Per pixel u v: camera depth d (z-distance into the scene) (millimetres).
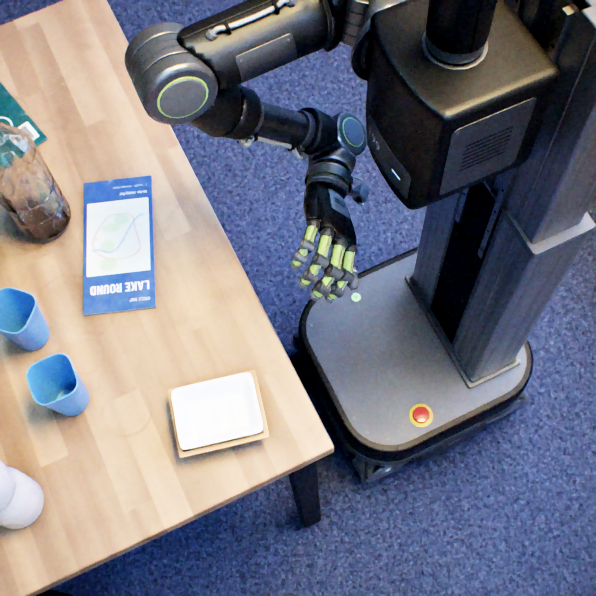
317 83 2296
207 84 919
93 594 1759
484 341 1487
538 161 1024
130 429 1149
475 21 772
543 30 884
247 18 898
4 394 1177
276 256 2078
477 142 876
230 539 1798
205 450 1096
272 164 2191
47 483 1121
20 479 1040
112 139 1351
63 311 1227
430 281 1643
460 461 1849
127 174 1322
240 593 1750
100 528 1094
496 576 1743
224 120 985
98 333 1210
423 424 1636
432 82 829
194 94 918
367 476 1747
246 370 1178
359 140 1145
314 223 1048
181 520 1096
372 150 1028
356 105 2260
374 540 1786
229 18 909
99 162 1333
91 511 1103
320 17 915
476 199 1250
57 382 1153
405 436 1630
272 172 2181
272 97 2281
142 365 1187
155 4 2443
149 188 1302
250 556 1782
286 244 2091
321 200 1085
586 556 1752
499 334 1433
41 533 1093
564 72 882
